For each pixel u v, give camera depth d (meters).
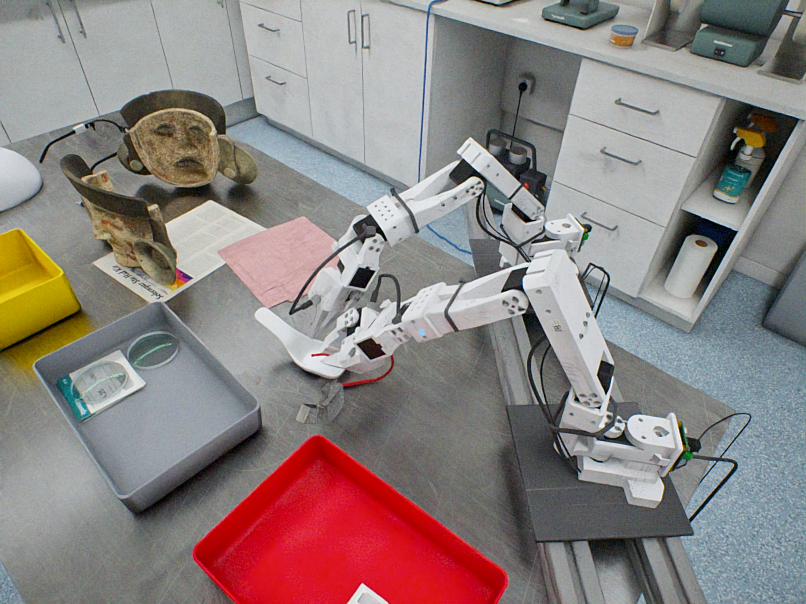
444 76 2.253
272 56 2.811
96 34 2.406
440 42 2.129
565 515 0.532
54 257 0.869
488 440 0.646
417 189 0.644
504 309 0.460
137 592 0.509
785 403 1.829
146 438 0.627
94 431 0.631
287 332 0.719
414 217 0.613
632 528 0.524
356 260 0.619
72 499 0.574
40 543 0.538
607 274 0.809
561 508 0.537
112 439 0.624
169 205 0.990
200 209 0.982
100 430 0.632
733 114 1.744
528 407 0.627
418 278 0.862
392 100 2.397
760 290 2.266
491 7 2.014
